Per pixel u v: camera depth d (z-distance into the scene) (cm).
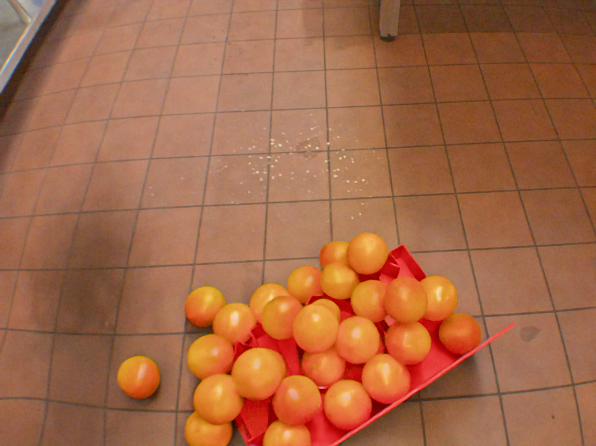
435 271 93.5
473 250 96.1
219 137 113.4
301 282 85.0
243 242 97.3
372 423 78.2
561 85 123.4
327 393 73.6
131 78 125.7
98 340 85.7
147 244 97.2
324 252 88.9
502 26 137.4
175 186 105.4
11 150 112.9
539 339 85.8
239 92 122.0
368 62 128.3
